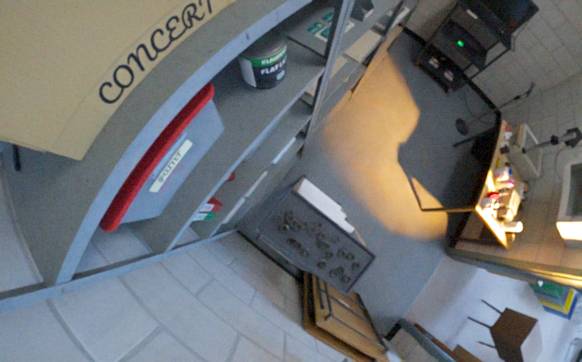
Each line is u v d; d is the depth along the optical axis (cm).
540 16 68.7
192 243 71.0
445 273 168.9
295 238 58.7
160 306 41.5
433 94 200.4
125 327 28.3
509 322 107.5
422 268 170.4
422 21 183.5
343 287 56.3
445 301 163.8
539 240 78.3
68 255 18.5
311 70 60.8
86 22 10.4
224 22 23.3
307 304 107.1
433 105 197.9
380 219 178.3
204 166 55.8
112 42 14.3
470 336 154.2
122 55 16.9
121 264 37.1
